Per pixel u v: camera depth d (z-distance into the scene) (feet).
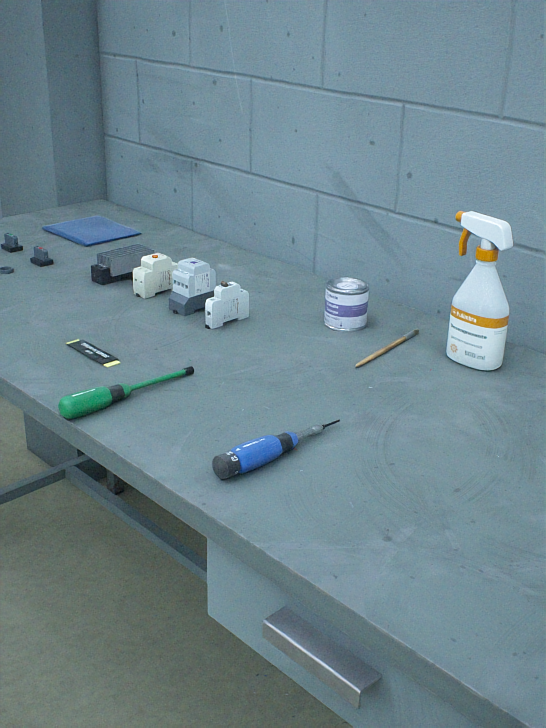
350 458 3.795
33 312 5.203
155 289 5.475
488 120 4.860
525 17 4.544
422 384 4.455
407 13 5.044
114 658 6.567
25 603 7.089
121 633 6.805
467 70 4.869
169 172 7.031
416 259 5.486
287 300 5.468
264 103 6.061
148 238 6.550
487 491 3.587
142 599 7.162
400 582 3.061
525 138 4.731
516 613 2.930
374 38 5.256
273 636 3.180
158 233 6.667
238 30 6.048
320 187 5.901
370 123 5.452
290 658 3.341
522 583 3.070
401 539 3.283
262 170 6.257
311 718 6.097
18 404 4.372
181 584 7.340
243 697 6.253
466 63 4.861
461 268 5.261
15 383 4.367
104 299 5.416
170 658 6.579
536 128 4.669
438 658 2.737
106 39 7.145
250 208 6.458
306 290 5.633
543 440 3.971
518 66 4.646
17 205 7.946
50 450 8.851
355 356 4.742
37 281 5.676
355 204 5.721
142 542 7.842
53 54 6.993
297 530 3.320
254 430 3.996
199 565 6.784
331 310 5.030
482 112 4.873
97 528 8.015
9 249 6.175
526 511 3.465
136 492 8.552
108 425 4.009
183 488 3.559
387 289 5.724
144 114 7.057
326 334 5.002
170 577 7.418
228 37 6.136
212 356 4.702
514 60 4.653
